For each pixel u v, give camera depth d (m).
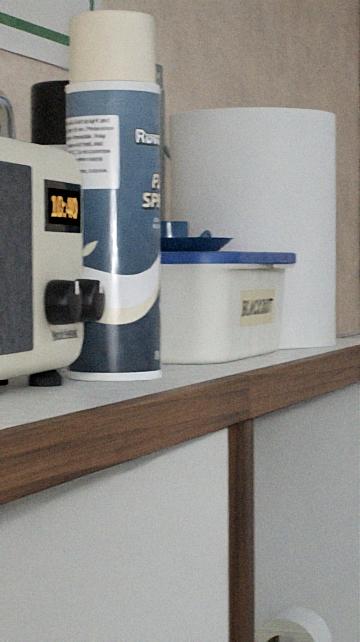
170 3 1.622
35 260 0.881
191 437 0.923
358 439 1.516
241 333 1.197
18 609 1.107
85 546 1.087
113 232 0.989
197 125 1.376
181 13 1.656
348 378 1.327
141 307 0.998
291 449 1.541
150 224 1.002
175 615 1.065
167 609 1.067
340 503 1.525
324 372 1.243
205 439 1.052
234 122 1.357
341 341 1.497
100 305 0.948
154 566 1.069
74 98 0.997
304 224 1.372
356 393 1.515
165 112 1.610
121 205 0.989
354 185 2.477
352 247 2.467
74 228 0.946
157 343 1.013
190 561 1.060
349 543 1.524
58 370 1.086
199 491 1.055
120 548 1.077
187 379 1.011
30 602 1.104
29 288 0.867
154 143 1.004
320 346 1.391
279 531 1.548
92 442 0.773
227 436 1.047
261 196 1.357
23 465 0.695
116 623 1.081
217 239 1.210
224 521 1.050
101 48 0.988
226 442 1.047
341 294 2.395
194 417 0.928
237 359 1.205
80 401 0.852
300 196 1.368
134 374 0.996
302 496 1.539
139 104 0.992
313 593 1.539
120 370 0.993
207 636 1.057
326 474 1.529
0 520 1.109
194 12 1.698
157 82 1.569
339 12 2.365
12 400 0.860
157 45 1.585
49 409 0.805
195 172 1.379
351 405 1.517
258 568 1.558
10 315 0.839
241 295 1.187
